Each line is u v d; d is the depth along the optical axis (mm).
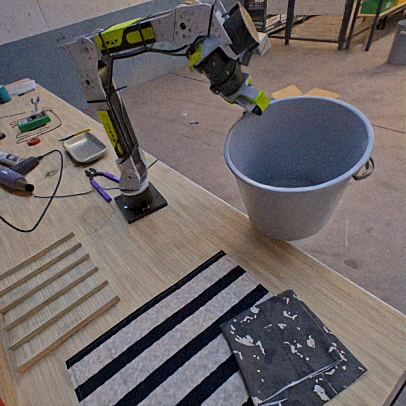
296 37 4531
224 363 505
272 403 446
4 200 1018
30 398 519
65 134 1352
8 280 727
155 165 1024
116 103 638
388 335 499
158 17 455
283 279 612
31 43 3302
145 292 644
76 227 847
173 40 466
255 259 661
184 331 560
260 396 447
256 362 490
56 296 657
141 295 640
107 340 572
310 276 606
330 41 4151
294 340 501
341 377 461
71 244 786
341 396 447
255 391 451
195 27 443
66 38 3498
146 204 847
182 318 580
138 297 638
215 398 469
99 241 788
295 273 618
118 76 4159
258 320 536
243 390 470
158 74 4563
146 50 488
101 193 928
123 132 666
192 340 544
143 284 661
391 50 3396
